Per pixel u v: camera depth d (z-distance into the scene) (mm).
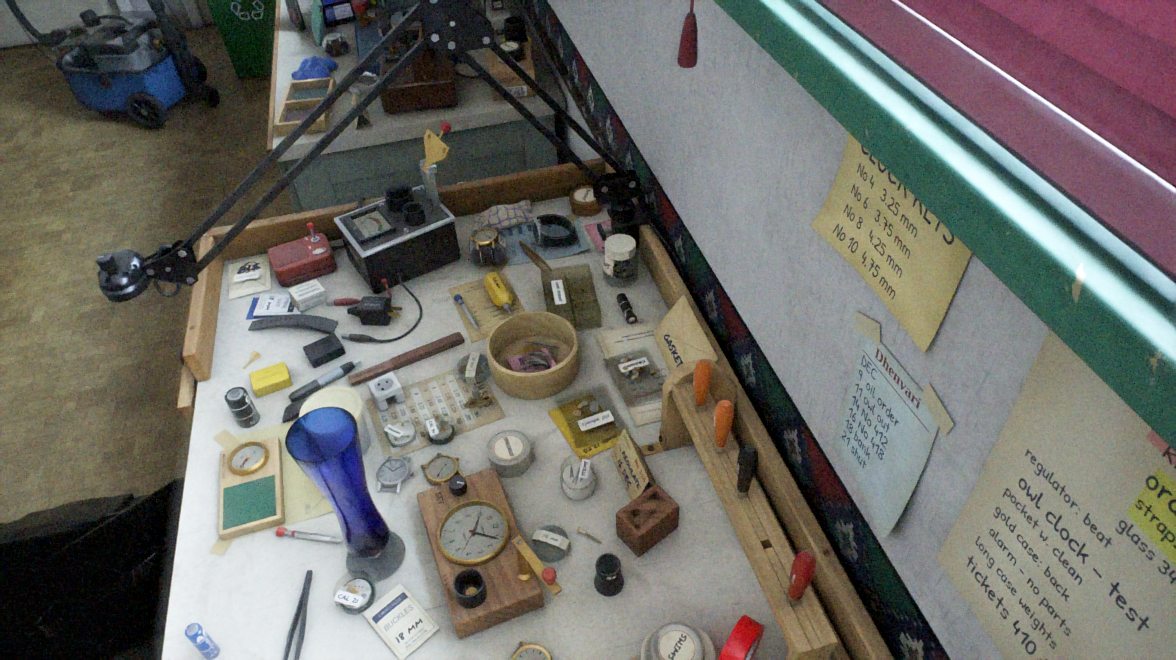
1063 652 463
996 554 507
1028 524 472
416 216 1085
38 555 1742
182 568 811
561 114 987
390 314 1059
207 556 820
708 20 792
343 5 1885
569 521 831
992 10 356
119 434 2148
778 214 728
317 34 1810
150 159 3218
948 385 524
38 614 1563
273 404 972
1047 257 314
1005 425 473
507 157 1664
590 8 1250
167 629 763
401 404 962
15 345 2432
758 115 725
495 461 860
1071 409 418
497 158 1660
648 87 1038
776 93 680
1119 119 300
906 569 633
